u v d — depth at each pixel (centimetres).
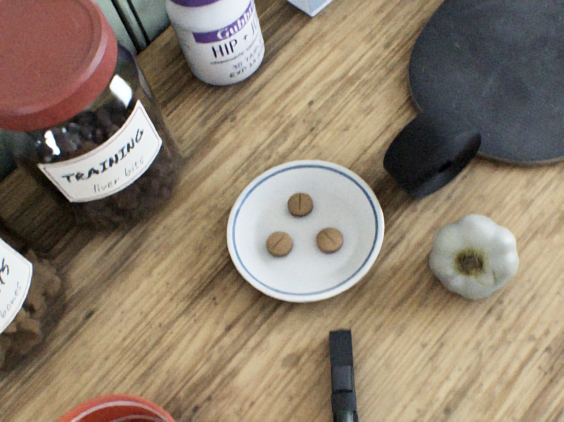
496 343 38.0
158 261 43.8
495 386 37.0
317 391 38.5
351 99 46.7
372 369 38.5
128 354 41.4
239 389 39.3
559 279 38.9
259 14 51.4
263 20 51.1
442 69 45.2
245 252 41.8
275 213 43.2
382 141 44.8
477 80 44.4
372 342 39.2
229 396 39.2
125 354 41.4
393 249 41.4
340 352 37.9
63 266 44.8
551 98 42.9
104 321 42.6
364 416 37.5
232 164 46.0
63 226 46.2
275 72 48.8
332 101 46.9
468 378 37.4
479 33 45.7
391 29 48.7
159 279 43.2
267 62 49.3
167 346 41.2
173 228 44.7
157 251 44.1
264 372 39.5
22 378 41.9
